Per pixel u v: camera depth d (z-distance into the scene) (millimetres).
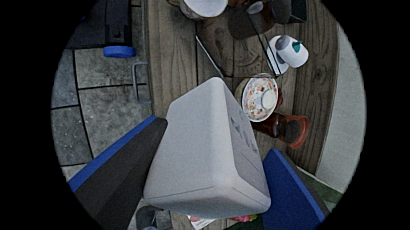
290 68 469
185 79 313
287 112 515
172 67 295
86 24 654
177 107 69
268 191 54
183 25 284
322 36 383
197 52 313
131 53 817
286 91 485
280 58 411
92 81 878
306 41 435
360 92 324
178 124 58
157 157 51
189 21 287
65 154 870
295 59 358
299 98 493
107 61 894
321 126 431
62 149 853
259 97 305
